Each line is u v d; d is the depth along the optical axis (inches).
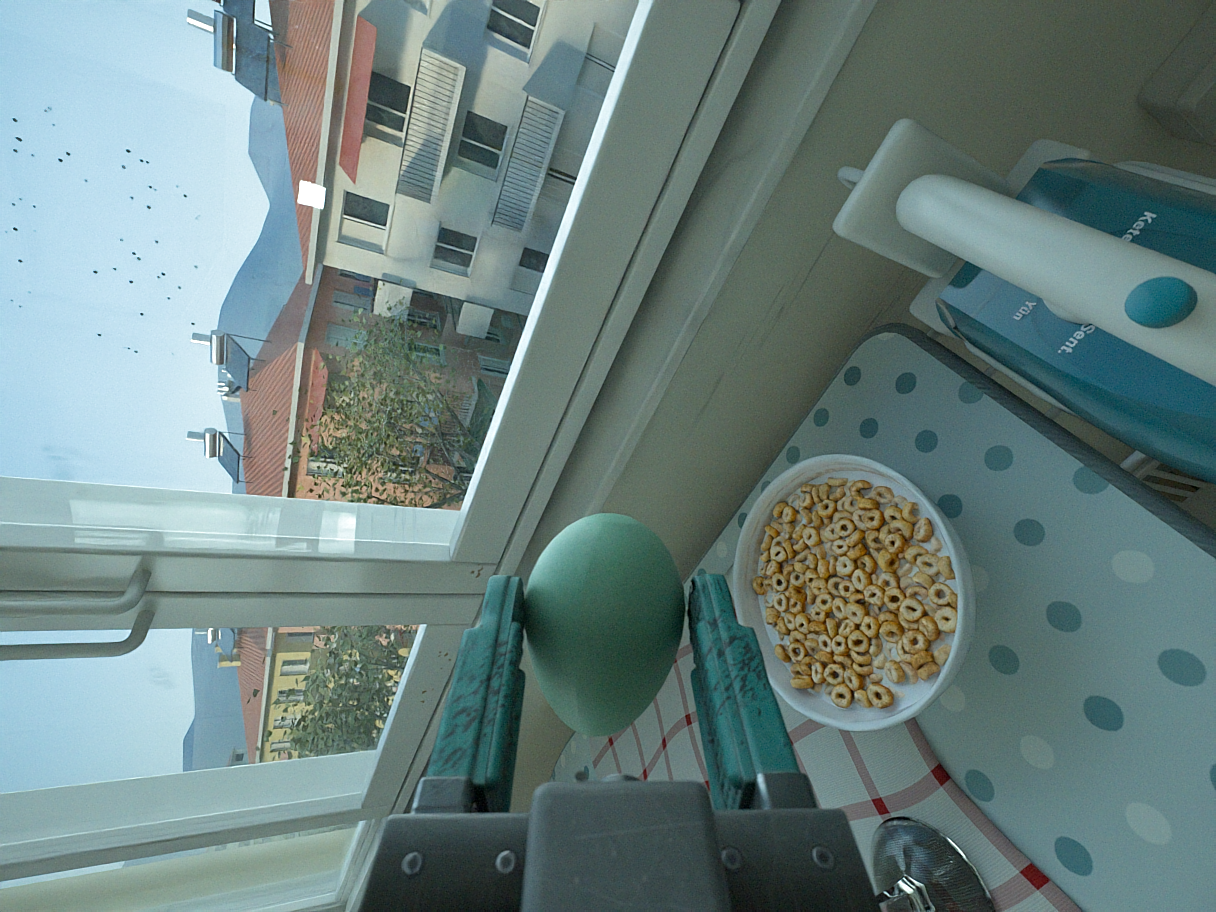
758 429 21.80
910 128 10.46
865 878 4.01
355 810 34.07
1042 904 10.67
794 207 15.99
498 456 18.82
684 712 21.14
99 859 28.95
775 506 15.70
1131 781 9.88
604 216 14.52
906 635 11.83
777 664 14.77
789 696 13.76
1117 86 16.41
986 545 12.51
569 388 17.81
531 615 7.35
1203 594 9.40
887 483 13.10
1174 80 16.04
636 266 15.53
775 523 15.77
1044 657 11.26
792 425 22.23
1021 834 11.21
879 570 12.89
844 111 14.59
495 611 6.69
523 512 21.01
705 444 21.49
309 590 20.42
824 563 13.93
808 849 4.16
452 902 3.87
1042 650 11.31
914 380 14.60
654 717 22.80
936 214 9.26
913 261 12.53
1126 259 7.03
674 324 15.72
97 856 28.69
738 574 16.06
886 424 15.16
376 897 3.89
